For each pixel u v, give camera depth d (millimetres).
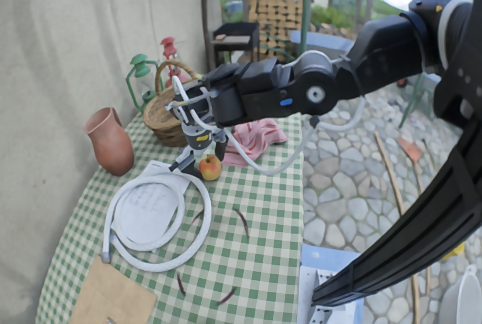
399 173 1420
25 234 285
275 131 569
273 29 2321
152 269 358
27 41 207
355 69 183
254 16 2224
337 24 3638
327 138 1724
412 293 799
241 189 498
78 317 267
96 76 535
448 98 98
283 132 628
